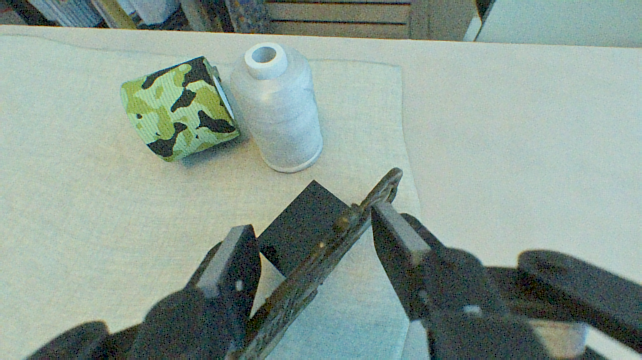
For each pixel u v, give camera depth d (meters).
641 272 0.136
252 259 0.093
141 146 0.199
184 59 0.239
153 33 0.268
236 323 0.069
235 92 0.125
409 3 1.262
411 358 0.126
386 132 0.187
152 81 0.147
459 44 0.227
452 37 0.485
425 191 0.165
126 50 0.256
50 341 0.052
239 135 0.178
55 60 0.257
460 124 0.187
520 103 0.192
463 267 0.055
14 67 0.256
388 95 0.202
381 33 1.404
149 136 0.147
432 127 0.188
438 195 0.164
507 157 0.172
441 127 0.187
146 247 0.161
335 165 0.178
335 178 0.173
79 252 0.162
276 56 0.119
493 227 0.152
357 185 0.170
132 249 0.161
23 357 0.137
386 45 0.233
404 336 0.129
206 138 0.162
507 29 0.401
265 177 0.178
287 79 0.121
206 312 0.057
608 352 0.121
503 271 0.059
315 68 0.224
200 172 0.184
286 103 0.123
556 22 0.381
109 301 0.148
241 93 0.122
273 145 0.150
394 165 0.174
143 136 0.146
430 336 0.062
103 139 0.205
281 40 0.248
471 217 0.156
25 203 0.182
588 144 0.173
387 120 0.192
